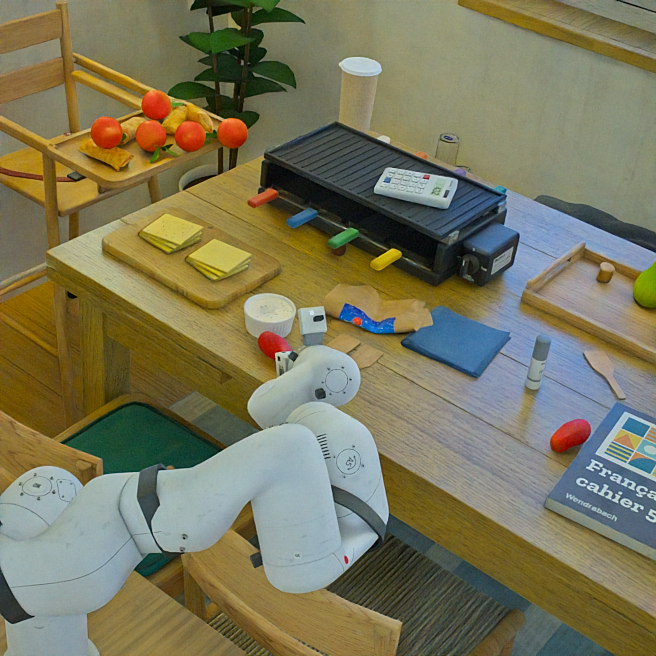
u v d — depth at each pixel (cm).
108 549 110.4
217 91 318.6
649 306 207.8
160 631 146.2
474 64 297.1
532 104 290.8
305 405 134.8
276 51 340.0
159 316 192.2
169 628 146.8
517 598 247.2
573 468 167.0
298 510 111.7
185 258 203.9
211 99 326.0
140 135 237.6
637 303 209.6
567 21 276.7
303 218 210.3
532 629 240.4
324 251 215.2
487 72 295.6
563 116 286.4
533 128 293.5
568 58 279.0
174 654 143.5
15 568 111.1
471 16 291.9
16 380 292.8
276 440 110.7
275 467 109.8
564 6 286.1
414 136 319.4
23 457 160.1
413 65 309.8
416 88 312.3
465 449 171.3
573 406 182.8
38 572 109.9
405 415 176.6
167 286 200.0
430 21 300.6
